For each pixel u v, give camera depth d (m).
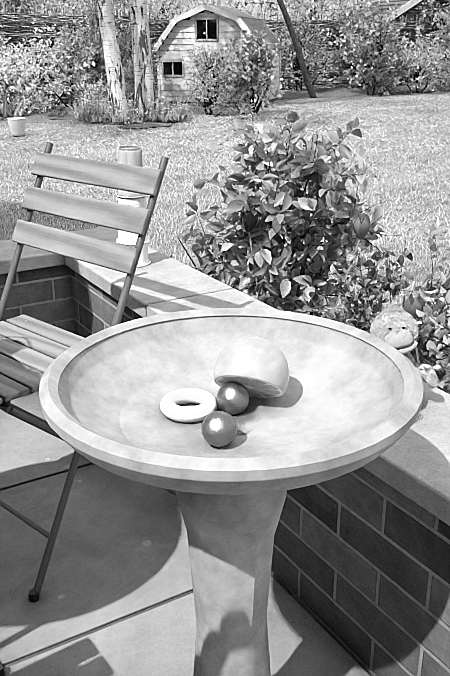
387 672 1.321
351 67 18.296
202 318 1.130
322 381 1.027
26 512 1.843
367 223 2.206
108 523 1.797
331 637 1.445
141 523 1.796
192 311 1.130
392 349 0.982
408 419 0.809
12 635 1.456
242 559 0.970
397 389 0.914
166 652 1.413
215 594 1.000
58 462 2.064
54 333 1.698
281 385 0.952
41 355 1.578
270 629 1.466
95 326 2.326
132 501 1.884
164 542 1.726
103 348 1.040
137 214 1.521
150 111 12.547
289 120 2.611
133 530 1.770
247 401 0.957
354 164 2.232
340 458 0.740
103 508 1.856
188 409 0.938
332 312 2.201
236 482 0.720
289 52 18.848
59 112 13.367
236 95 13.855
